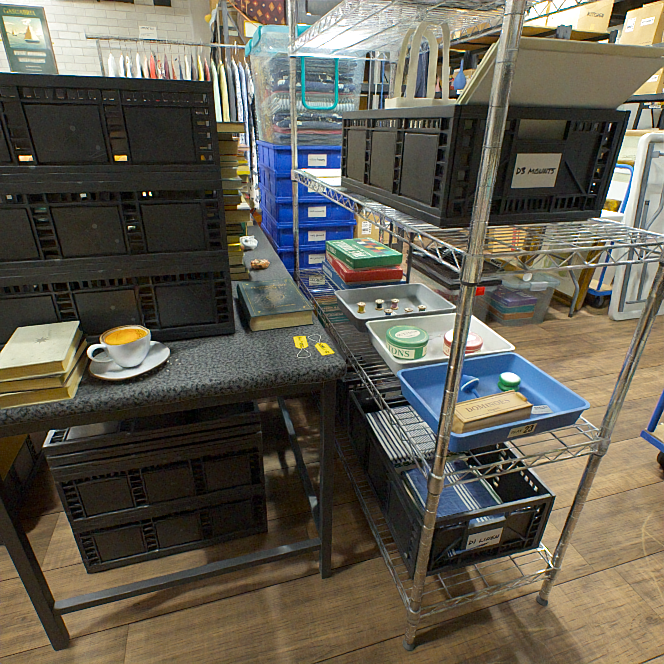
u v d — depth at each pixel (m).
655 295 0.802
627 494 1.581
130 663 1.062
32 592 0.980
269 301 1.140
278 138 2.009
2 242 0.829
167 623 1.148
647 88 4.925
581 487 1.021
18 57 5.352
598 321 2.998
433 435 1.418
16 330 0.871
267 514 1.473
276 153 1.953
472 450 1.449
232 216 1.330
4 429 0.799
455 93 4.770
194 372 0.893
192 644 1.103
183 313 0.992
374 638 1.123
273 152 1.976
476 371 1.159
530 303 2.957
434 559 1.089
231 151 1.309
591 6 4.097
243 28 3.783
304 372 0.911
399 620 1.165
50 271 0.873
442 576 1.281
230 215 1.327
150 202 0.872
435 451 0.821
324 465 1.070
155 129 0.821
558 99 0.748
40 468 1.649
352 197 1.149
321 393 0.995
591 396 2.156
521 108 0.736
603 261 3.241
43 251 0.861
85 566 1.247
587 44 0.647
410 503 1.066
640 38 4.945
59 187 0.815
